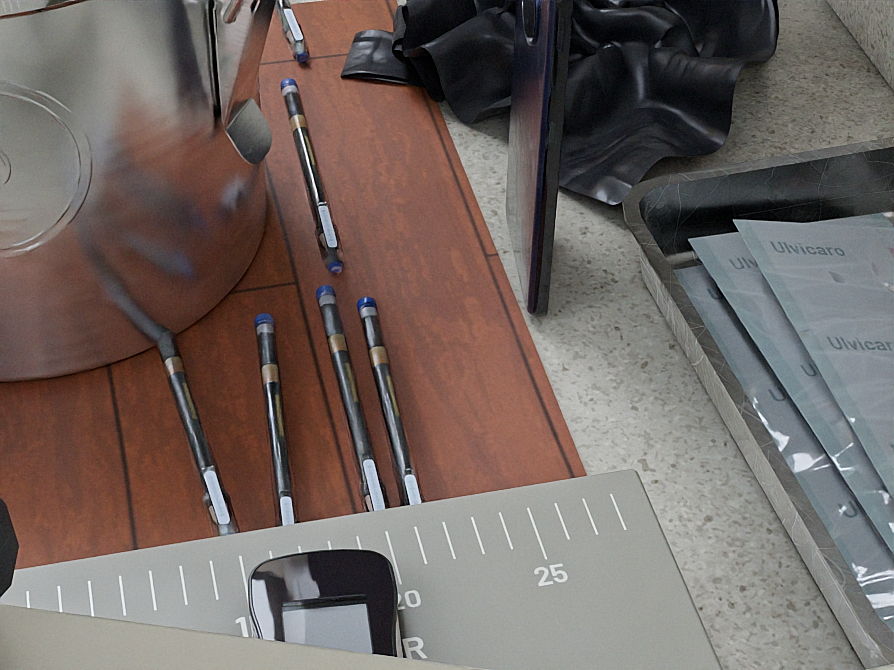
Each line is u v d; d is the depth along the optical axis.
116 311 0.698
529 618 0.552
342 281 0.763
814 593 0.641
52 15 0.598
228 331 0.738
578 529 0.580
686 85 0.835
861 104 0.876
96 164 0.647
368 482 0.659
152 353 0.727
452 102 0.852
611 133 0.845
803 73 0.895
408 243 0.784
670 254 0.778
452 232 0.790
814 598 0.639
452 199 0.808
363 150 0.835
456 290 0.761
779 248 0.726
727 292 0.734
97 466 0.678
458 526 0.580
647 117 0.835
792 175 0.775
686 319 0.692
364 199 0.807
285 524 0.643
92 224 0.664
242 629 0.546
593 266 0.777
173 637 0.359
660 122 0.829
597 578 0.565
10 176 0.636
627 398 0.715
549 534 0.578
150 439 0.690
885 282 0.728
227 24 0.648
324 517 0.661
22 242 0.657
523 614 0.553
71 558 0.644
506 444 0.692
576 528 0.581
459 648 0.543
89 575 0.561
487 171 0.827
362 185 0.815
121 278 0.688
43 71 0.611
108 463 0.680
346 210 0.801
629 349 0.737
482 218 0.798
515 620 0.551
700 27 0.892
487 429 0.698
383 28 0.915
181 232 0.697
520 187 0.742
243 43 0.656
